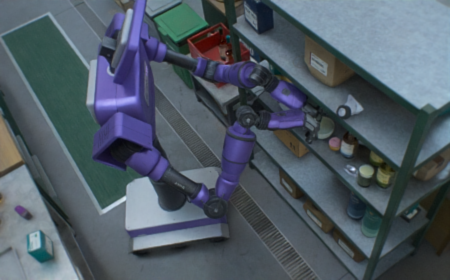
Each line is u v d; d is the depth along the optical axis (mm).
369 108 1897
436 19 1672
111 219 3356
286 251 3045
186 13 3728
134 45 1764
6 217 2459
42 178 3167
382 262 2790
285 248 3063
